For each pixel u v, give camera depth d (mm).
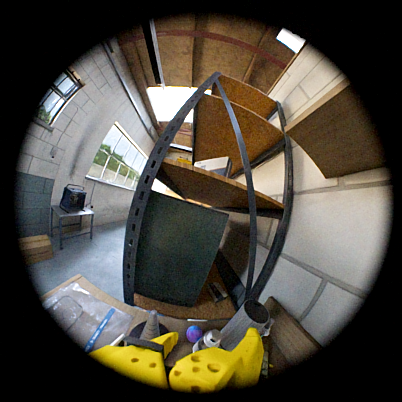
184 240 211
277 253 198
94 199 1106
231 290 329
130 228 154
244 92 286
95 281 400
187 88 1059
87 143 651
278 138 267
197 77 806
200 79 844
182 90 1110
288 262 168
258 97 283
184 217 214
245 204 360
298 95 150
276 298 138
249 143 376
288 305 98
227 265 469
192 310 190
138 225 157
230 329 72
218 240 222
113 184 1516
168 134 172
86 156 722
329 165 85
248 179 194
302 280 107
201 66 605
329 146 60
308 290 81
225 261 510
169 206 210
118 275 648
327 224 102
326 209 111
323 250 93
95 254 681
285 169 254
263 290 192
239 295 271
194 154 662
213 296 263
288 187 211
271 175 354
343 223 66
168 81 848
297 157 216
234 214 634
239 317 78
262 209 326
